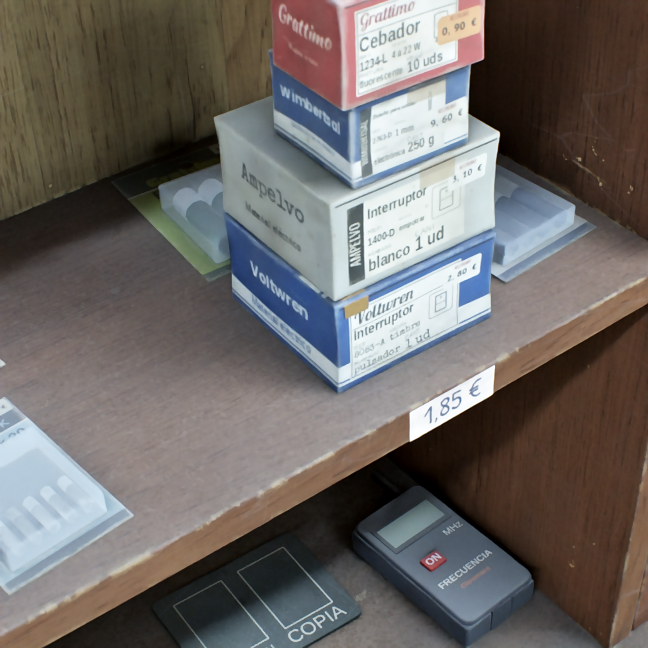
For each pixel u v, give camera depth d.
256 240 0.564
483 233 0.561
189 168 0.707
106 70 0.668
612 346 0.698
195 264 0.634
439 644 0.845
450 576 0.856
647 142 0.608
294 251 0.539
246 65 0.725
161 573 0.500
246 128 0.543
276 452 0.530
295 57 0.484
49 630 0.476
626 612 0.817
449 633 0.852
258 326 0.595
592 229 0.645
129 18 0.660
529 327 0.587
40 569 0.483
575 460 0.774
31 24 0.626
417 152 0.511
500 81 0.681
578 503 0.791
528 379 0.780
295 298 0.553
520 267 0.621
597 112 0.629
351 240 0.513
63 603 0.473
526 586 0.855
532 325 0.588
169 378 0.569
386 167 0.505
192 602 0.878
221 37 0.703
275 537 0.926
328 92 0.473
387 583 0.888
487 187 0.548
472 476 0.888
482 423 0.847
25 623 0.466
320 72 0.473
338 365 0.547
